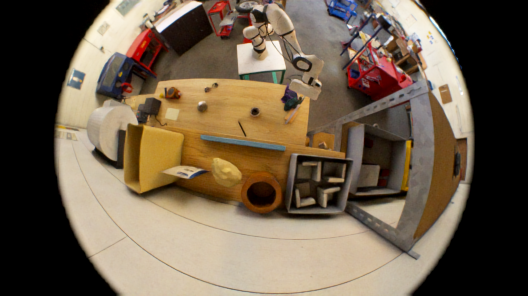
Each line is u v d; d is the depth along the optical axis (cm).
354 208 34.5
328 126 68.6
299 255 17.8
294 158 35.7
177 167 32.5
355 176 43.4
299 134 99.6
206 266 12.1
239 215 31.9
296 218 34.1
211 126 99.9
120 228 9.3
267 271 13.6
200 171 35.3
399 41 127.9
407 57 126.5
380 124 191.3
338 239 22.1
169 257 10.7
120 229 9.0
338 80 195.3
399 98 20.5
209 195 41.1
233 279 10.9
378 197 54.0
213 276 10.5
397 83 111.6
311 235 25.0
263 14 46.4
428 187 9.7
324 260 15.7
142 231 12.7
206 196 39.6
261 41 89.4
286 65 196.3
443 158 9.5
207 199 37.5
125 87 125.6
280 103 100.9
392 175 49.3
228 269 12.8
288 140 99.4
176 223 20.2
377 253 13.1
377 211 35.2
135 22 80.1
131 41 104.8
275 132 99.7
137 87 182.8
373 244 16.7
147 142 24.3
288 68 195.9
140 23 95.5
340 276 10.6
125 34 76.8
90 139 23.1
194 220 23.9
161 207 23.5
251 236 23.2
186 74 196.2
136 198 21.3
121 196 17.8
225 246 18.3
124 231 9.4
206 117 100.3
